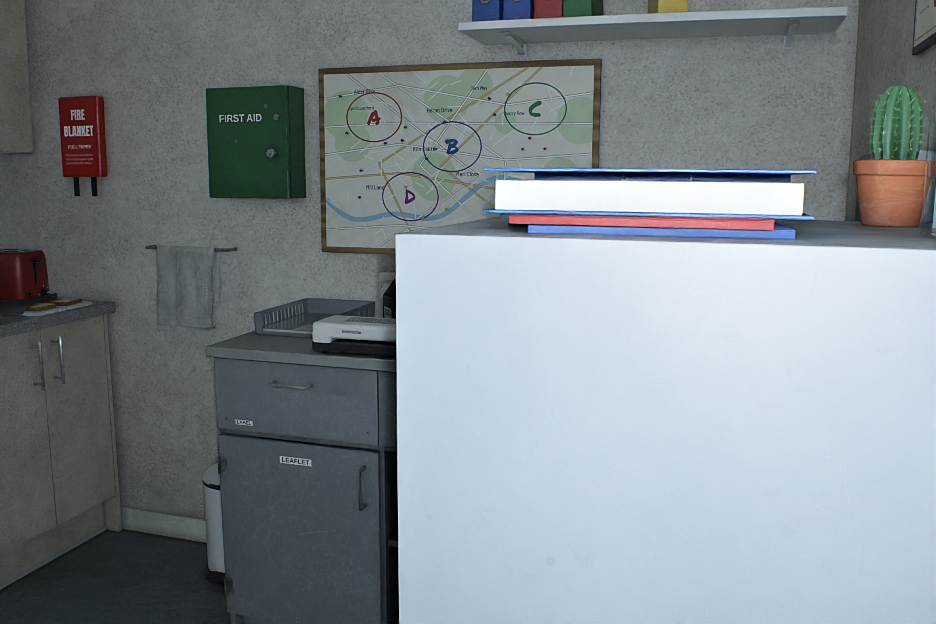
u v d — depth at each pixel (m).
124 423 3.186
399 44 2.632
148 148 2.966
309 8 2.703
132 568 2.926
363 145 2.703
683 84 2.400
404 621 0.829
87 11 2.957
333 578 2.348
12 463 2.705
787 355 0.682
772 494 0.703
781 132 2.341
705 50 2.367
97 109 2.959
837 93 2.282
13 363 2.691
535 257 0.733
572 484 0.754
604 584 0.760
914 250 0.642
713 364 0.701
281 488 2.353
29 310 2.793
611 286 0.717
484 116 2.571
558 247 0.725
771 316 0.681
